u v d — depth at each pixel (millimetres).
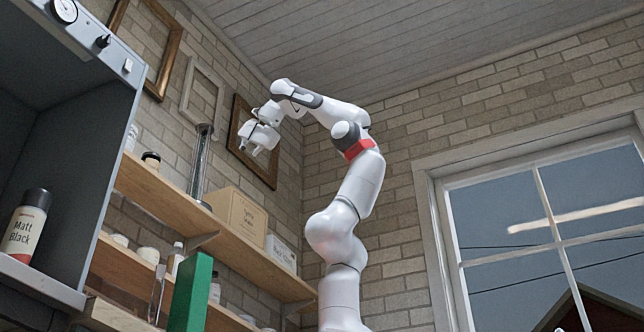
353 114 1917
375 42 3209
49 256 1239
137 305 1990
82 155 1440
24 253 1140
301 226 3163
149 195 2109
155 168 2094
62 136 1559
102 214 1248
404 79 3403
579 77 2862
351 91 3495
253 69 3346
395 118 3321
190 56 2852
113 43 1497
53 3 1351
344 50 3262
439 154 2979
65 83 1635
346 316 1458
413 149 3111
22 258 1133
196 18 3069
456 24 3089
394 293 2641
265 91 3419
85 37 1416
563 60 2976
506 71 3122
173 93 2638
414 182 2951
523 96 2962
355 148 1779
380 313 2614
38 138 1626
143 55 2558
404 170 3053
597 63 2860
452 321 2438
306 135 3616
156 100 2498
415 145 3121
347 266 1606
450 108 3159
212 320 2094
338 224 1598
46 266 1222
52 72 1606
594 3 2948
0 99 1642
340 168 3295
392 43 3208
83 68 1589
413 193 2932
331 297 1501
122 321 1135
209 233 2277
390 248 2799
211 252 2390
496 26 3086
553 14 3014
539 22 3051
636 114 2569
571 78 2882
